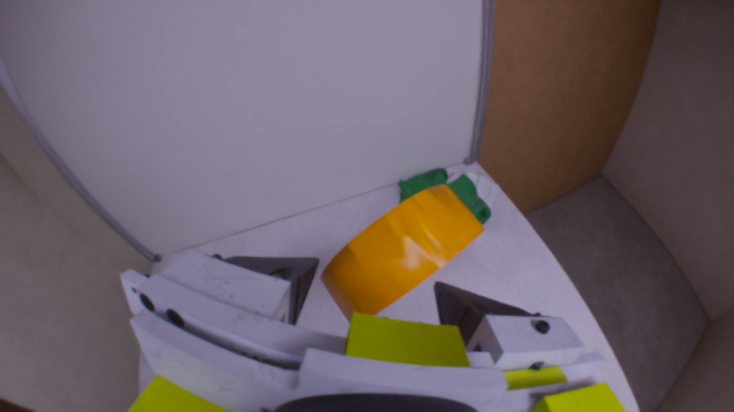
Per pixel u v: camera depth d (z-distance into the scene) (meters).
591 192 1.484
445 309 0.120
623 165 1.316
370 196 0.649
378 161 0.598
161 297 0.055
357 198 0.652
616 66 0.794
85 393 0.370
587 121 1.035
